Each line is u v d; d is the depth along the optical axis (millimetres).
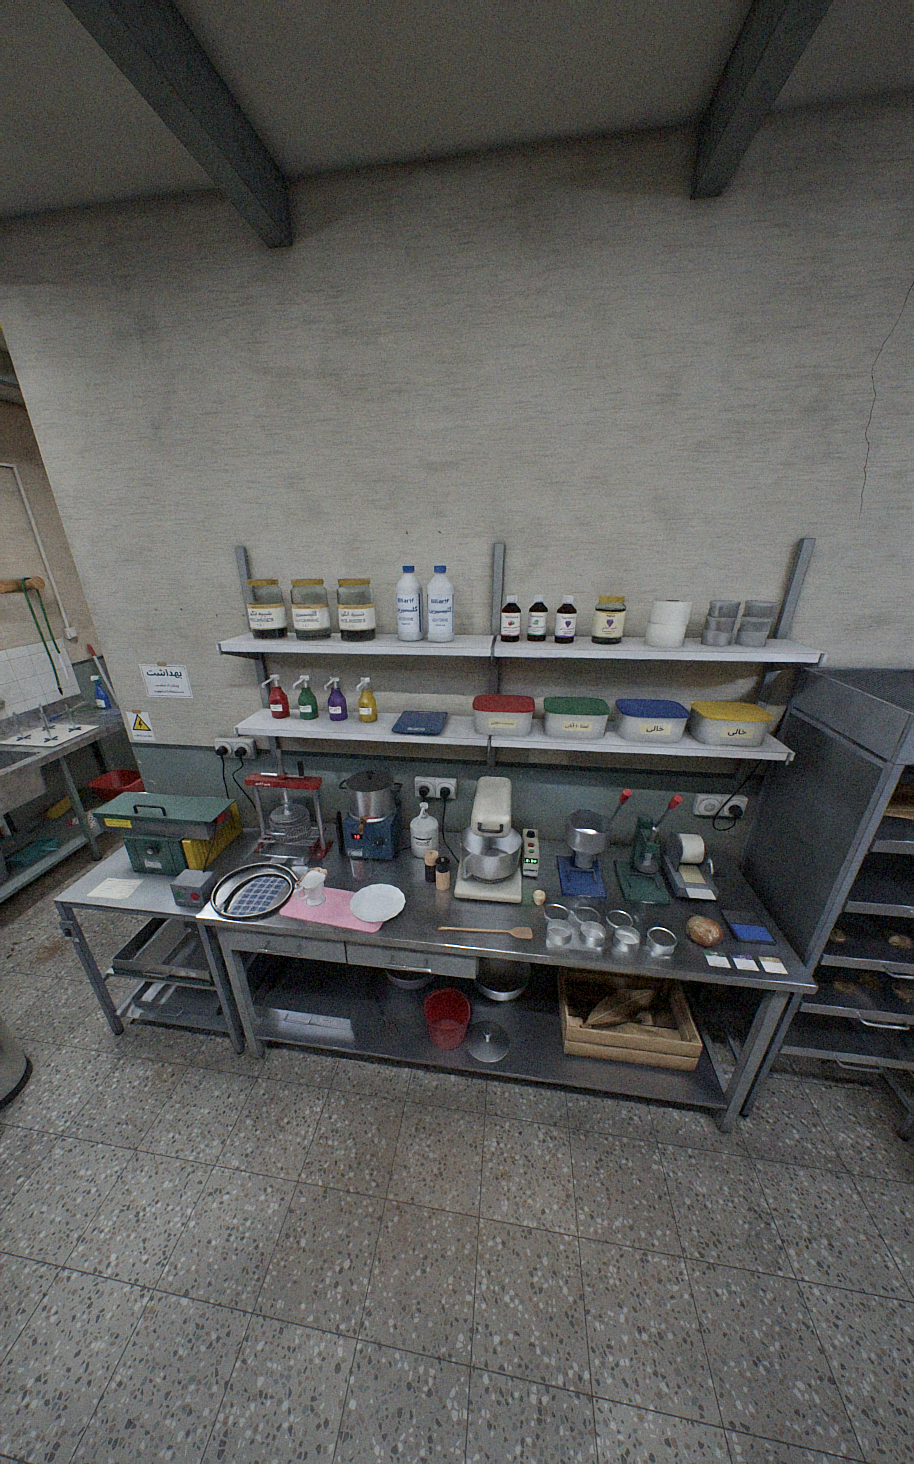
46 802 3507
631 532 1488
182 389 1518
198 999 2090
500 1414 1156
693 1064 1720
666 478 1416
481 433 1441
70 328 1496
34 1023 2134
